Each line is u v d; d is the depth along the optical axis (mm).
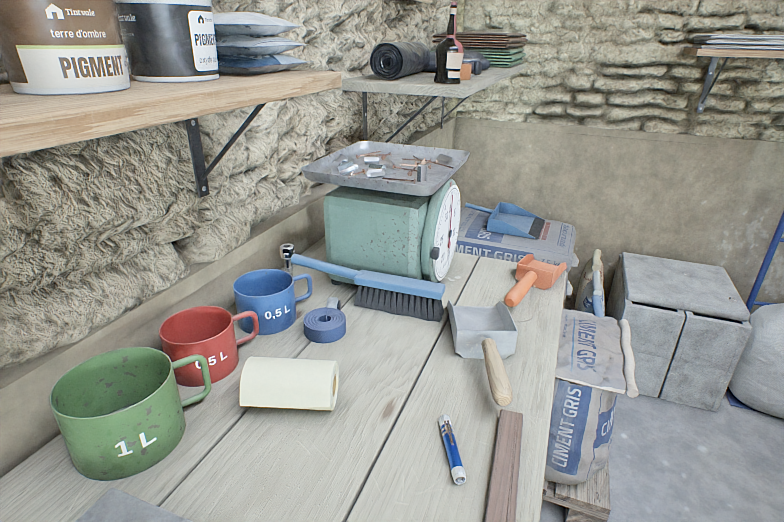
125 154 658
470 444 573
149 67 498
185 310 701
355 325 801
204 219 789
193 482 518
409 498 505
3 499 496
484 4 2023
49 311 569
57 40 382
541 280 919
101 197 608
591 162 2111
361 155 963
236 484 517
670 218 2088
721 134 1900
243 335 769
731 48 1573
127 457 513
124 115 369
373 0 1281
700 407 1824
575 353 1291
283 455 553
